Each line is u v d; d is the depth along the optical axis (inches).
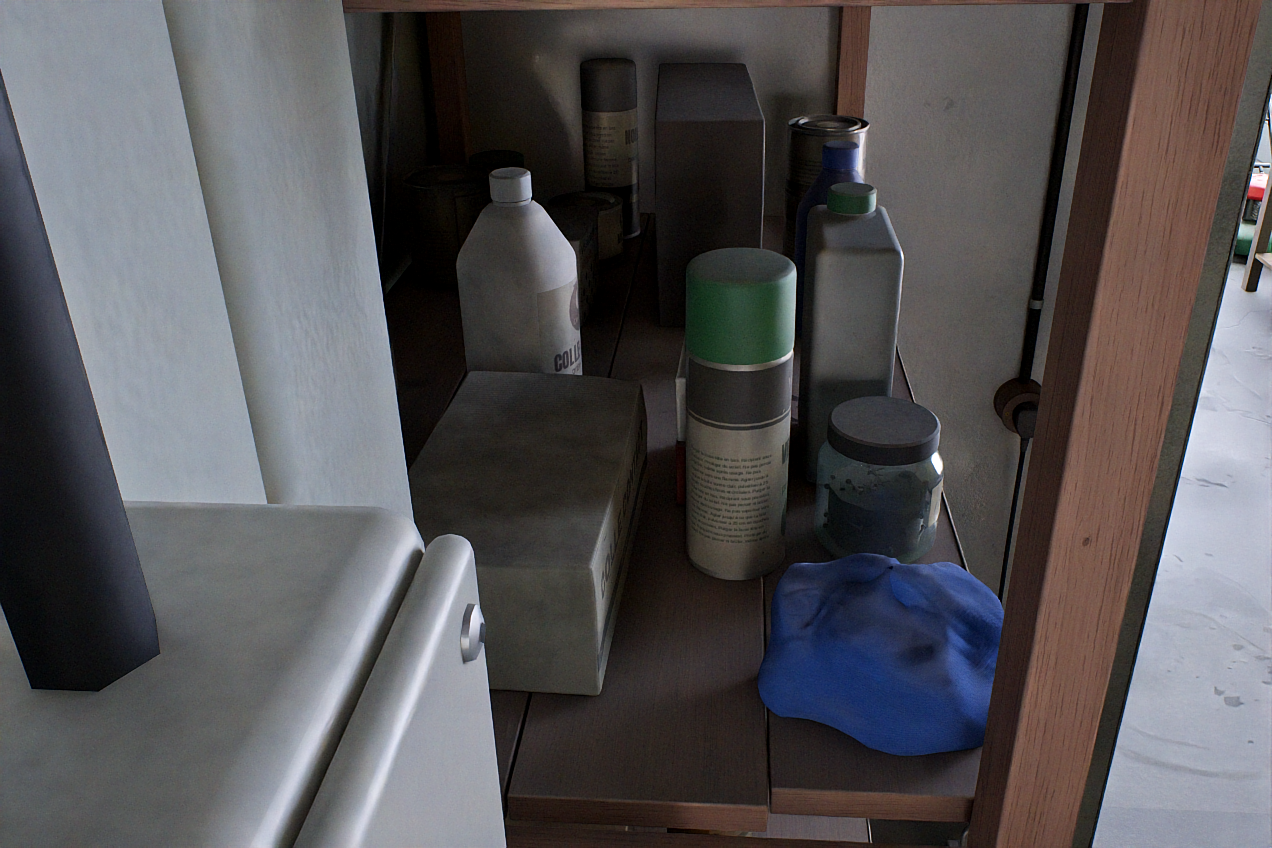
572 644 23.28
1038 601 16.88
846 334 29.17
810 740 22.56
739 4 13.61
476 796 5.25
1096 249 14.49
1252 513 130.55
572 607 22.84
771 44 54.49
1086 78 54.05
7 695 4.01
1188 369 60.35
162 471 6.58
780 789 21.44
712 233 40.14
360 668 4.34
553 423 28.04
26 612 3.86
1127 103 13.44
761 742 22.54
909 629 21.82
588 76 48.62
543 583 22.65
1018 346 60.81
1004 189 56.88
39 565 3.75
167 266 6.60
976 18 53.18
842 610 21.96
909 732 21.62
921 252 58.78
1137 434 15.36
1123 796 92.46
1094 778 74.49
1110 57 14.08
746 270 24.58
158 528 4.99
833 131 43.47
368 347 10.28
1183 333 14.62
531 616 23.01
